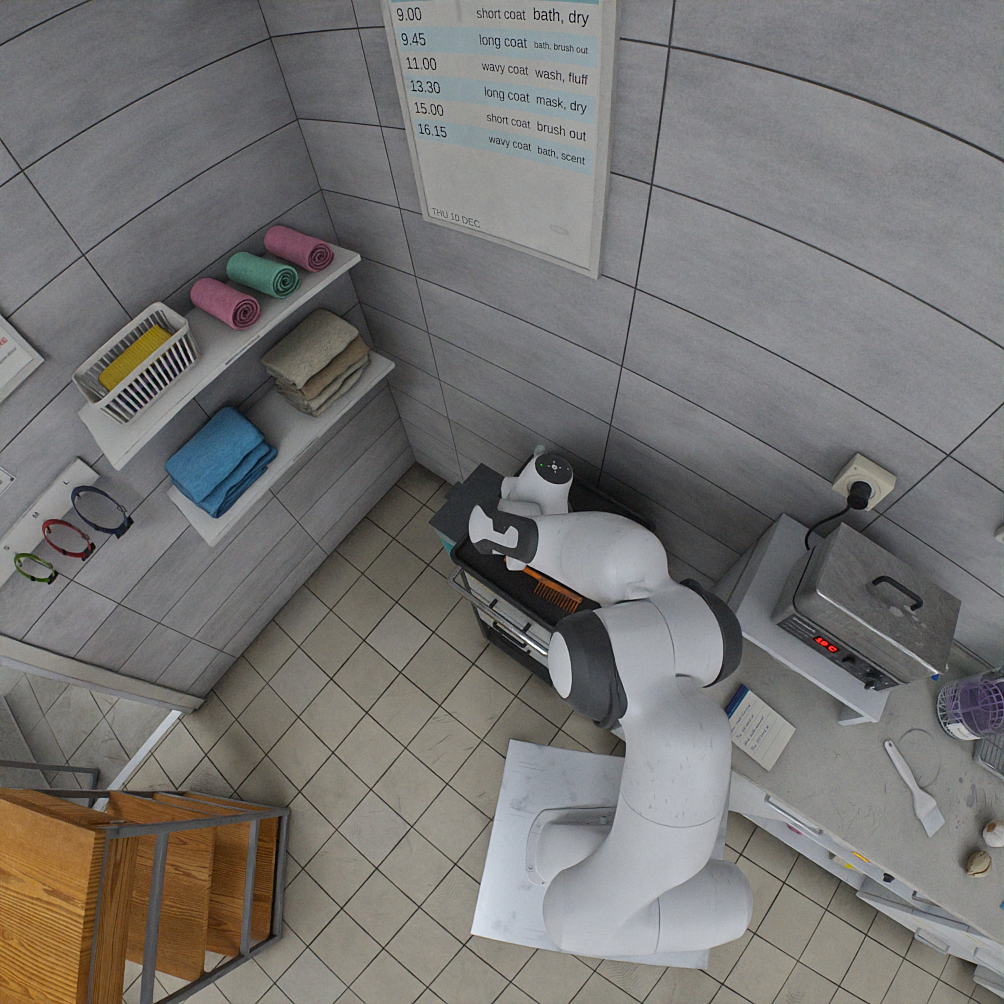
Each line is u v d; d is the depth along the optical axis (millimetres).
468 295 1125
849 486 731
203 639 1678
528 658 1735
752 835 1403
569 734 1665
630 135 585
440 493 2206
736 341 741
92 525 1041
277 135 951
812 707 842
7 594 948
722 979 1179
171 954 999
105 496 1089
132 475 1132
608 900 425
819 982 1109
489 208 852
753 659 908
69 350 845
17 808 770
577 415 1212
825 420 720
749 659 909
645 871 404
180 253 941
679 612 468
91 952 655
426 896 1431
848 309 561
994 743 722
